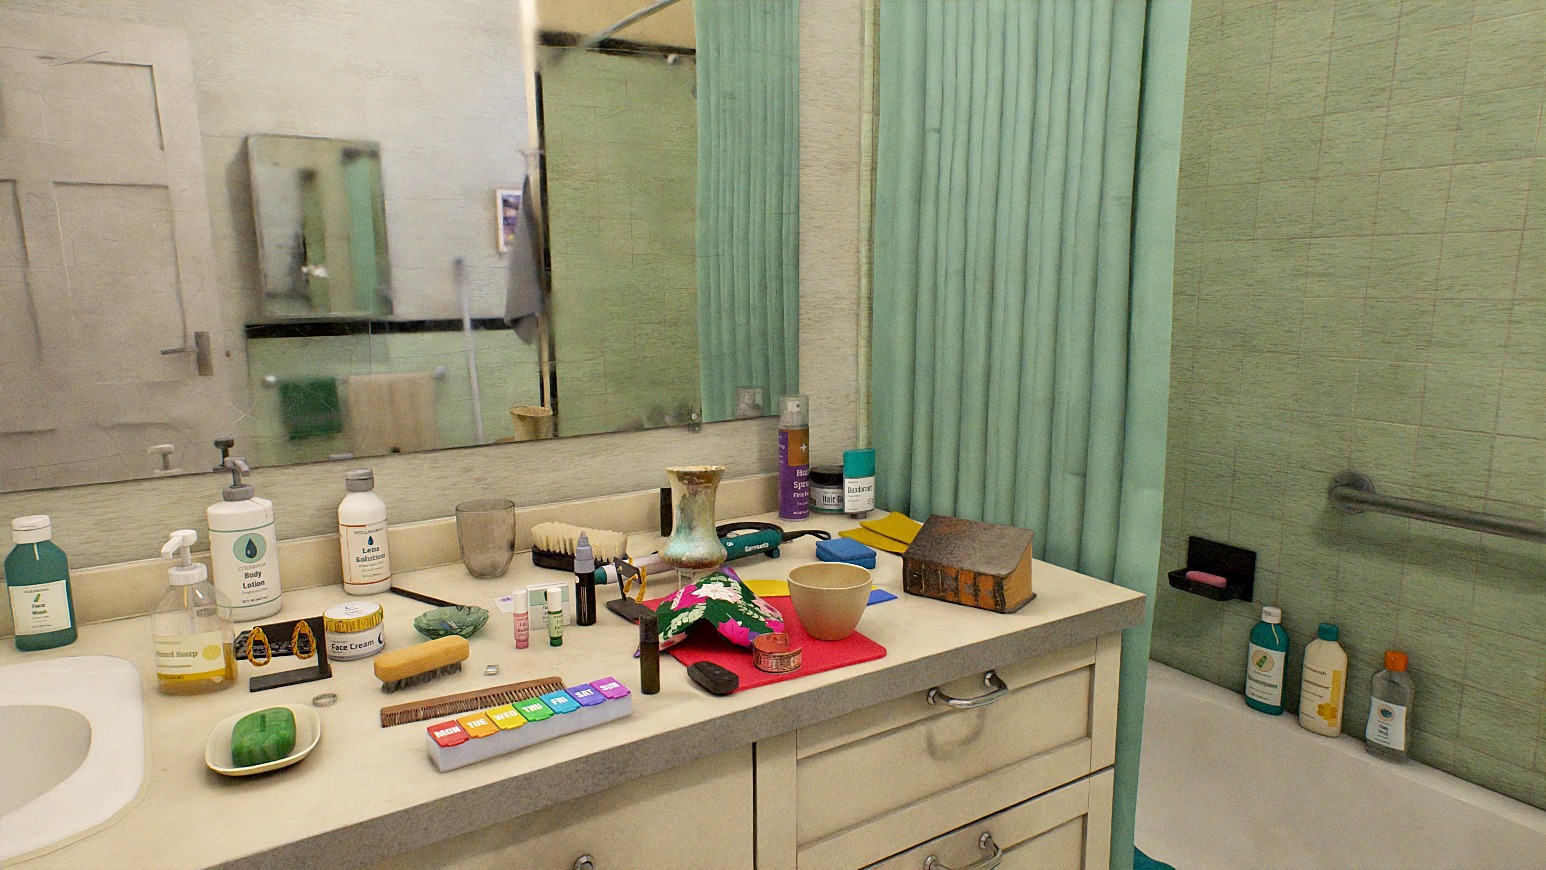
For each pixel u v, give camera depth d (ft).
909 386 5.581
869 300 5.869
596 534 4.583
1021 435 4.857
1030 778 4.086
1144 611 4.211
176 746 2.936
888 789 3.683
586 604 3.847
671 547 4.114
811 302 5.674
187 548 3.262
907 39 5.281
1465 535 5.618
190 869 2.339
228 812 2.577
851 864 3.600
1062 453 4.647
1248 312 6.541
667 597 3.805
